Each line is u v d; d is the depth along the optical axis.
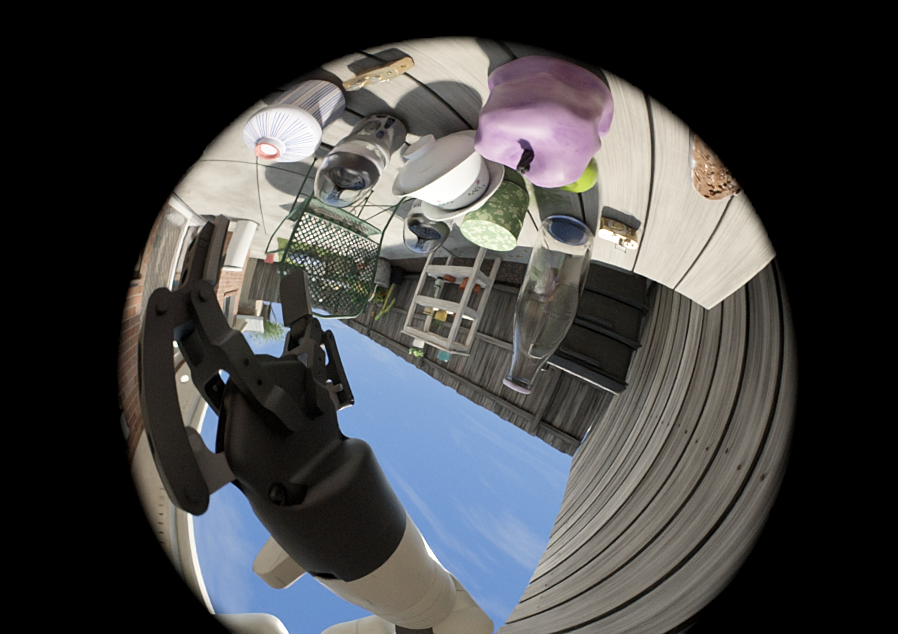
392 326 3.579
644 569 0.109
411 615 0.055
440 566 0.097
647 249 0.146
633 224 0.125
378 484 0.075
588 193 0.124
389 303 3.412
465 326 2.607
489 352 2.399
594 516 0.477
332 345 0.123
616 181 0.082
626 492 0.369
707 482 0.095
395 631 0.066
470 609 0.095
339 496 0.053
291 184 0.572
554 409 1.938
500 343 2.269
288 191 0.648
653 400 0.475
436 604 0.067
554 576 0.376
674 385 0.344
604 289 0.550
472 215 0.184
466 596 0.115
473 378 2.533
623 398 0.904
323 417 0.090
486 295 1.647
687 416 0.233
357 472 0.065
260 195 0.541
